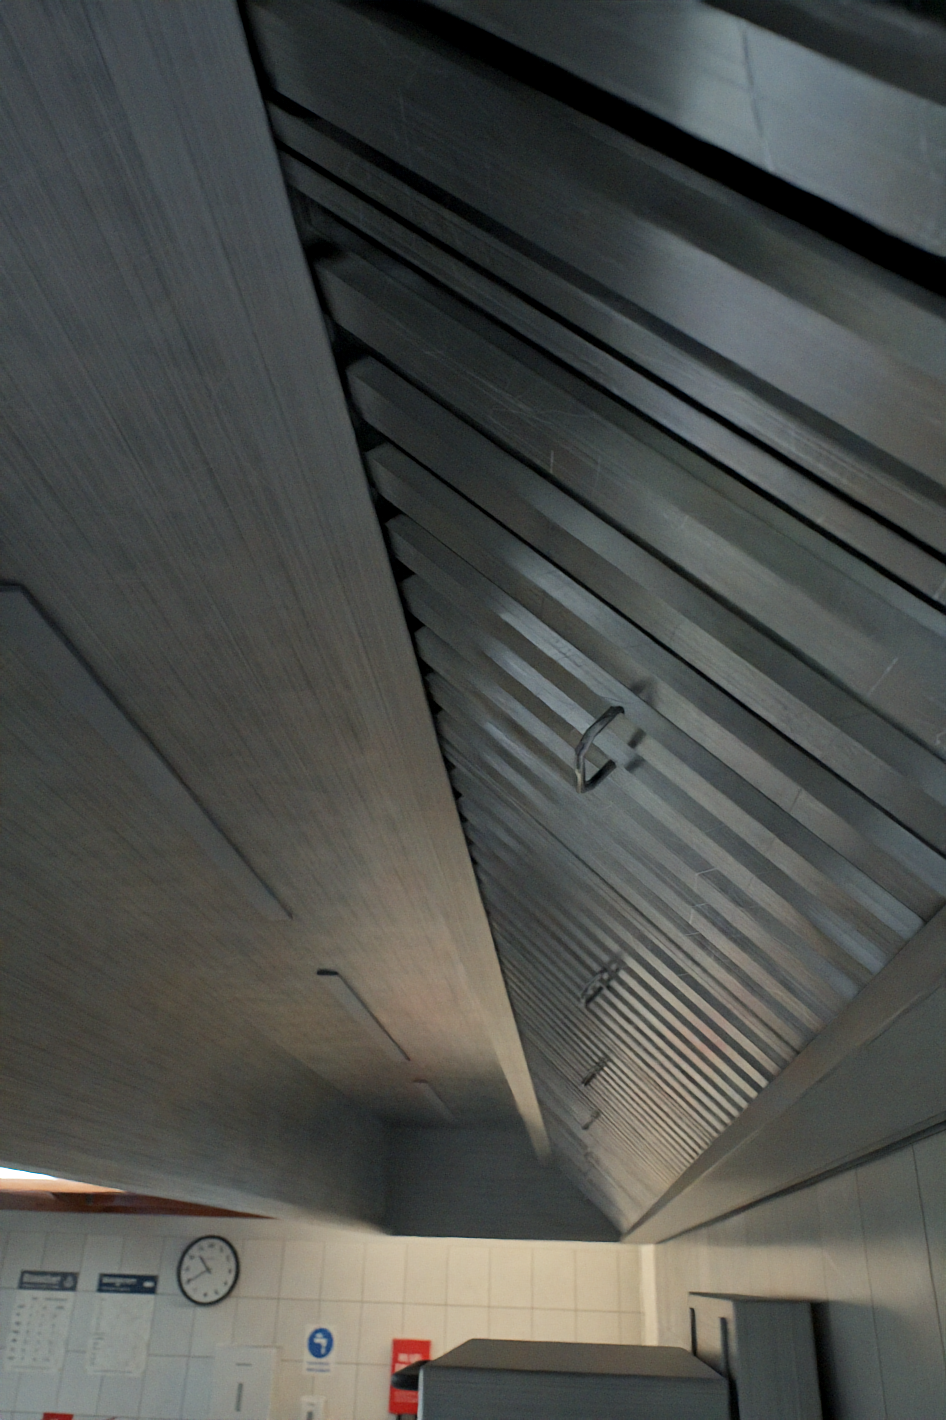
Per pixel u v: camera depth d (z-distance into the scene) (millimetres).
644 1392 1139
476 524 501
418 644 690
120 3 341
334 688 998
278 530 786
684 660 463
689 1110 1119
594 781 560
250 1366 4800
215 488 745
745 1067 815
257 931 1740
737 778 487
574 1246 5017
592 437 372
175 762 1158
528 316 343
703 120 241
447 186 330
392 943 1779
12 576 850
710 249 268
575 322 326
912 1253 838
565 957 1049
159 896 1589
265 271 432
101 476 738
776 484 307
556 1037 1528
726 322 280
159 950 1867
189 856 1427
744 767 454
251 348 469
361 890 1533
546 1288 4945
